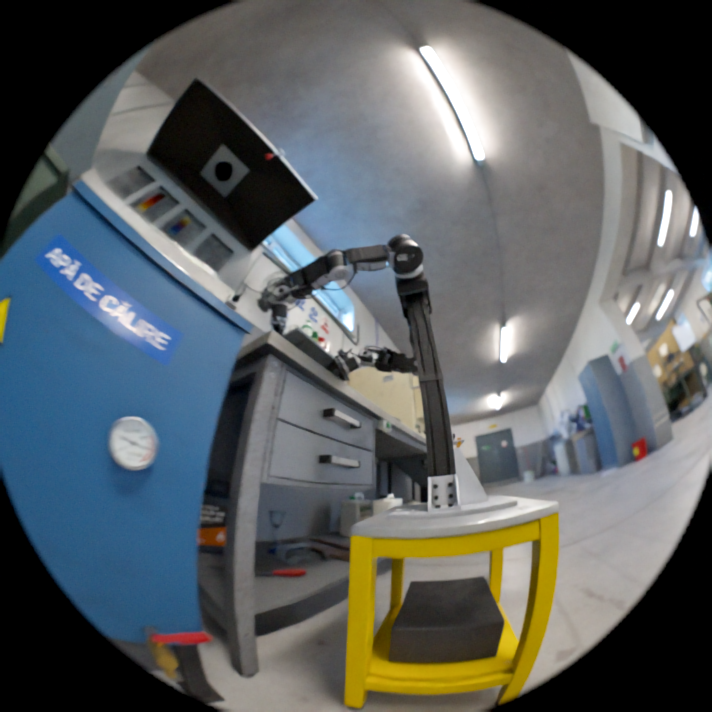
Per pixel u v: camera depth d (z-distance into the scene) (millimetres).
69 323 103
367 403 779
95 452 112
